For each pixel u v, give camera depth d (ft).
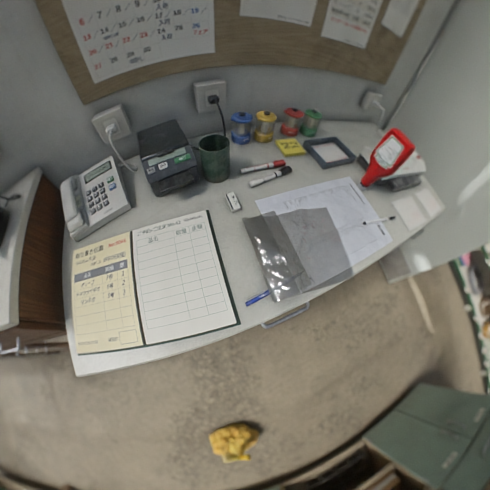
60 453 1.458
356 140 1.913
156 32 0.671
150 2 0.460
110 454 1.815
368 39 0.933
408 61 1.160
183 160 1.211
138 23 0.561
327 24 0.823
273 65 1.228
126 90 0.999
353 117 2.119
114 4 0.374
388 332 3.141
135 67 0.843
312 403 2.613
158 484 1.657
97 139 1.232
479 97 0.702
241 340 3.095
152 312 1.016
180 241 1.207
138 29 0.600
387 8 0.552
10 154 0.749
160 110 1.308
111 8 0.389
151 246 1.183
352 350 3.021
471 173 1.285
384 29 0.786
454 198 1.688
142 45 0.717
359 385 2.712
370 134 2.048
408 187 1.659
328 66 1.264
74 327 0.915
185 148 1.223
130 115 1.213
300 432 2.361
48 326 0.894
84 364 0.853
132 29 0.582
